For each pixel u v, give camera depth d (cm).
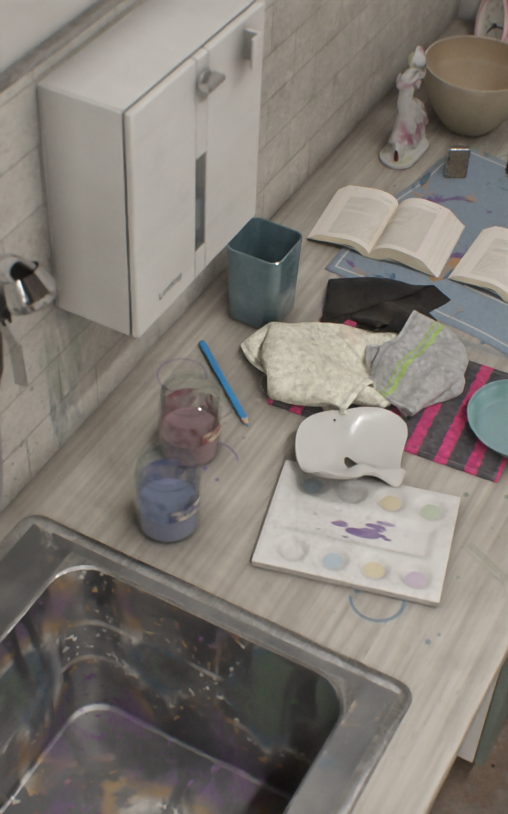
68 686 171.4
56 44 135.9
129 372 182.6
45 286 126.1
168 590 156.6
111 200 141.1
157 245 148.6
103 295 151.5
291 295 189.9
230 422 176.9
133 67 138.7
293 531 162.4
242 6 148.8
